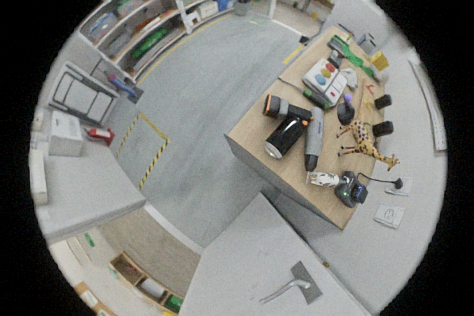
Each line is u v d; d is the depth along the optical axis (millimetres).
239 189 1204
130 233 1171
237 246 681
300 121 308
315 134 315
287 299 177
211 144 1218
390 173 259
